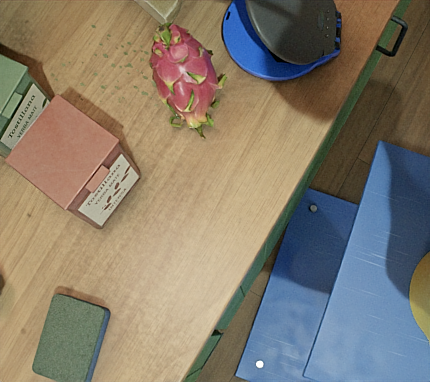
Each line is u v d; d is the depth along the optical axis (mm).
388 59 1699
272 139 734
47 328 670
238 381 1533
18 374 692
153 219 722
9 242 728
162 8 753
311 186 1633
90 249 719
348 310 794
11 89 619
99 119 755
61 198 589
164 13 752
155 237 717
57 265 718
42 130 606
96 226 702
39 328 702
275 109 742
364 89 1684
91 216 661
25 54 784
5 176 748
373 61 1350
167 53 673
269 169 726
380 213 820
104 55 774
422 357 773
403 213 818
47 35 788
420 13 1725
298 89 745
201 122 713
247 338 1557
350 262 808
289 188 719
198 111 710
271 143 733
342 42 756
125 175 676
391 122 1657
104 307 691
